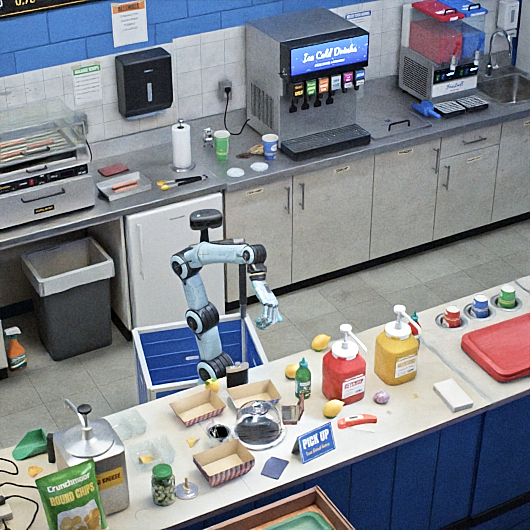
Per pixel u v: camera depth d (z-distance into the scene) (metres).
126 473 3.776
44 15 5.823
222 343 5.477
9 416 5.831
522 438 4.600
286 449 4.115
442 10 6.659
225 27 6.386
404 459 4.295
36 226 5.720
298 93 6.168
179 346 5.424
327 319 6.571
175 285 6.248
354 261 6.871
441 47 6.646
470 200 7.111
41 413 5.852
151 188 6.057
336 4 6.674
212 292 6.400
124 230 6.010
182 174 6.193
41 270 6.211
